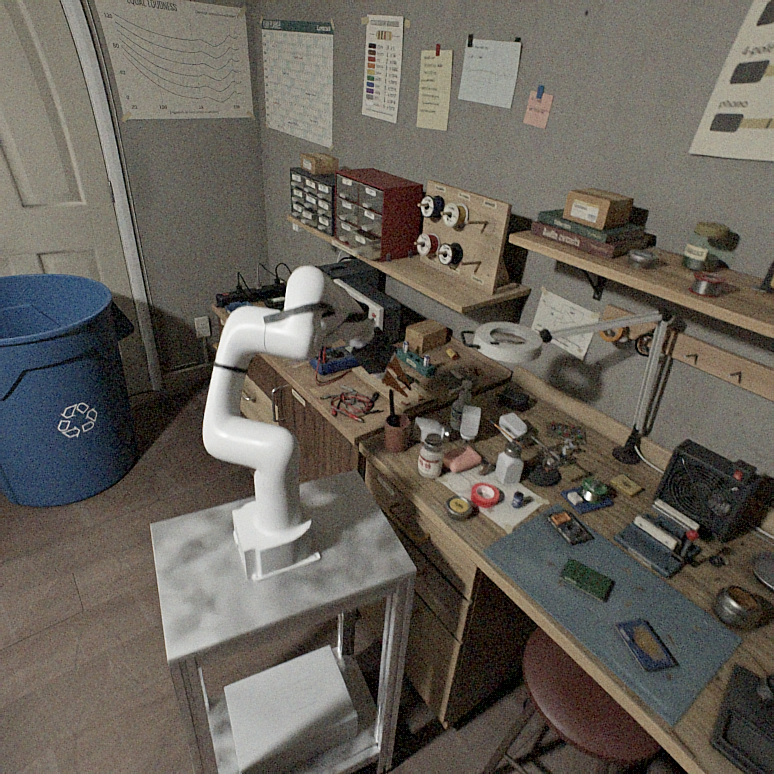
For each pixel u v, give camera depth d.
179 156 2.486
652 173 1.210
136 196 2.454
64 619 1.781
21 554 1.988
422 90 1.701
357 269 2.027
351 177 1.680
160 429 2.660
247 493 2.318
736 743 0.819
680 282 1.044
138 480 2.347
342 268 2.025
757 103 1.034
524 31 1.368
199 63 2.365
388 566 1.033
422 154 1.781
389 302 1.790
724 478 1.102
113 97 2.239
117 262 2.536
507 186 1.538
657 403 1.352
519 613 1.431
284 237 2.762
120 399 2.249
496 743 1.542
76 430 2.059
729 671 0.922
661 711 0.852
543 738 1.562
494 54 1.454
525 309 1.605
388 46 1.770
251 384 1.987
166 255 2.654
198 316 2.901
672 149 1.164
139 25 2.190
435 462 1.246
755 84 1.031
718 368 1.193
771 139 1.028
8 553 1.990
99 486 2.242
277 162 2.600
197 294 2.841
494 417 1.514
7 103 2.079
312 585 0.987
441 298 1.471
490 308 1.719
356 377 1.654
